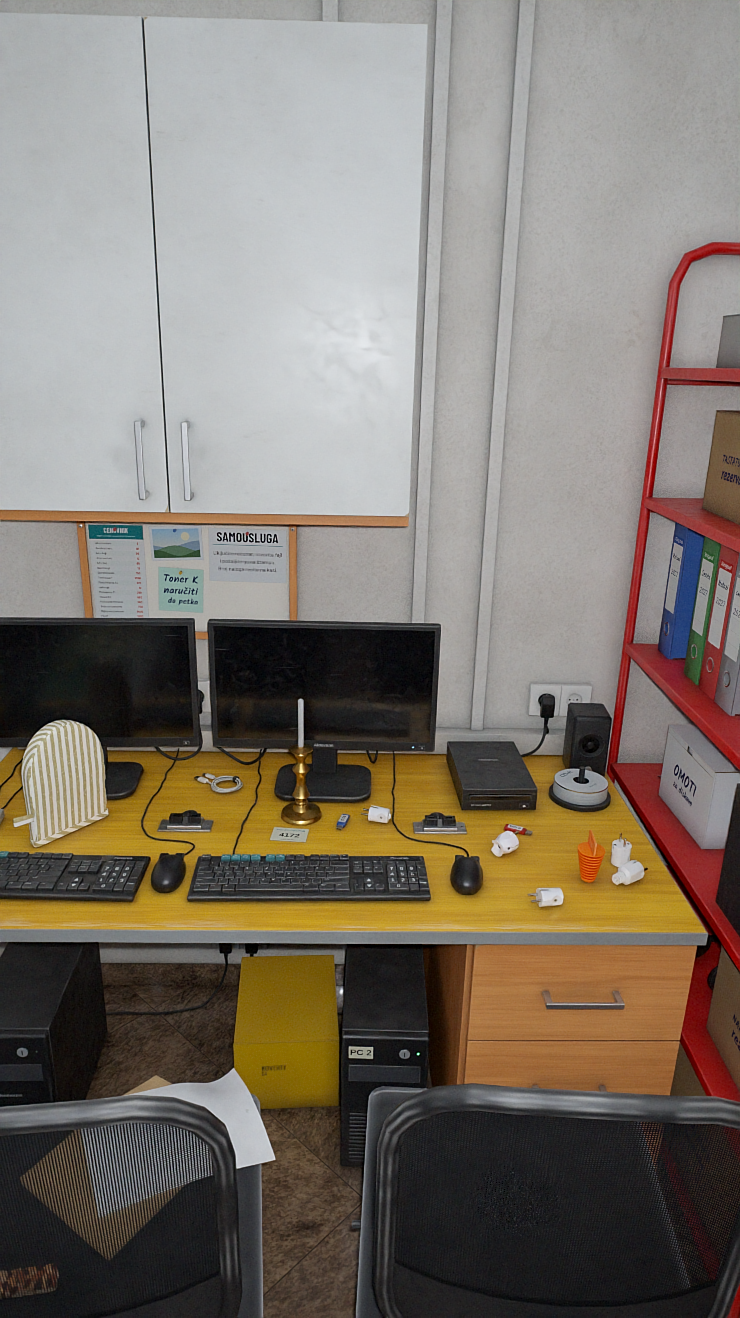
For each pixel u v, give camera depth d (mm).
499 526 1997
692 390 1902
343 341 1517
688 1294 980
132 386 1536
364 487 1603
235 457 1581
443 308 1836
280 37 1362
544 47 1679
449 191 1761
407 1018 1794
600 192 1767
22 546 1993
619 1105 825
